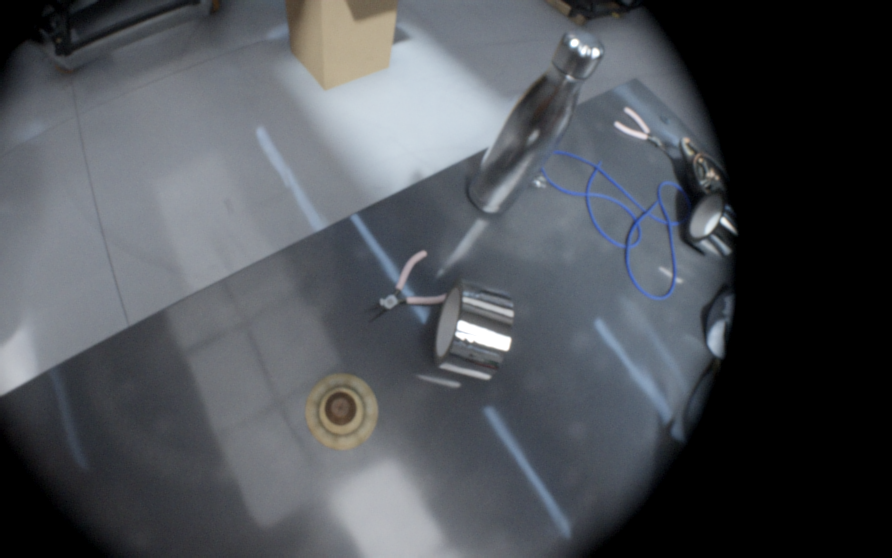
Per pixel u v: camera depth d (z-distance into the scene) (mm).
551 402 383
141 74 1785
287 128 1597
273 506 336
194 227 1360
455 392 389
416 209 496
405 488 345
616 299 439
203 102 1675
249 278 447
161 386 386
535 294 442
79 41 1293
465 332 323
